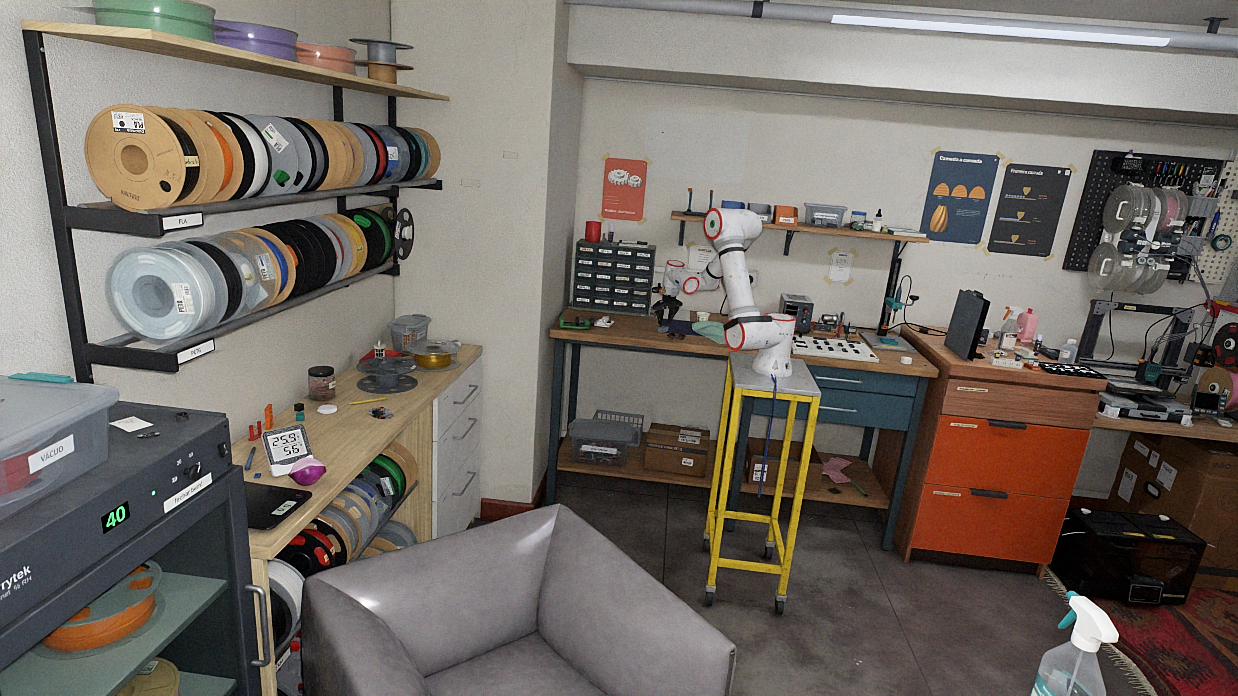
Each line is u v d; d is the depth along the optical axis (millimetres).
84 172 1342
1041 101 2781
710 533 2819
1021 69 2697
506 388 2968
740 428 3077
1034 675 2464
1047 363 2892
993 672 2461
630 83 3304
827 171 3331
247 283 1599
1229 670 2567
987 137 3220
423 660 1578
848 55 2742
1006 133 3208
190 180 1339
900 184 3315
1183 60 2634
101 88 1360
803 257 3456
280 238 1730
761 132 3309
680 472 3316
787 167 3343
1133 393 3018
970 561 3101
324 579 1529
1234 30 2591
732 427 2473
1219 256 3249
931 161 3273
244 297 1521
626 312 3372
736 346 2465
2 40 1157
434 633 1581
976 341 2836
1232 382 3025
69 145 1303
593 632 1589
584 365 3730
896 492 3091
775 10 2577
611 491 3512
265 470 1730
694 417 3753
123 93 1414
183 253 1399
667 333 3096
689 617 1500
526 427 3011
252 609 1389
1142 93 2679
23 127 1209
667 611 1529
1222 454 2967
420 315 2818
